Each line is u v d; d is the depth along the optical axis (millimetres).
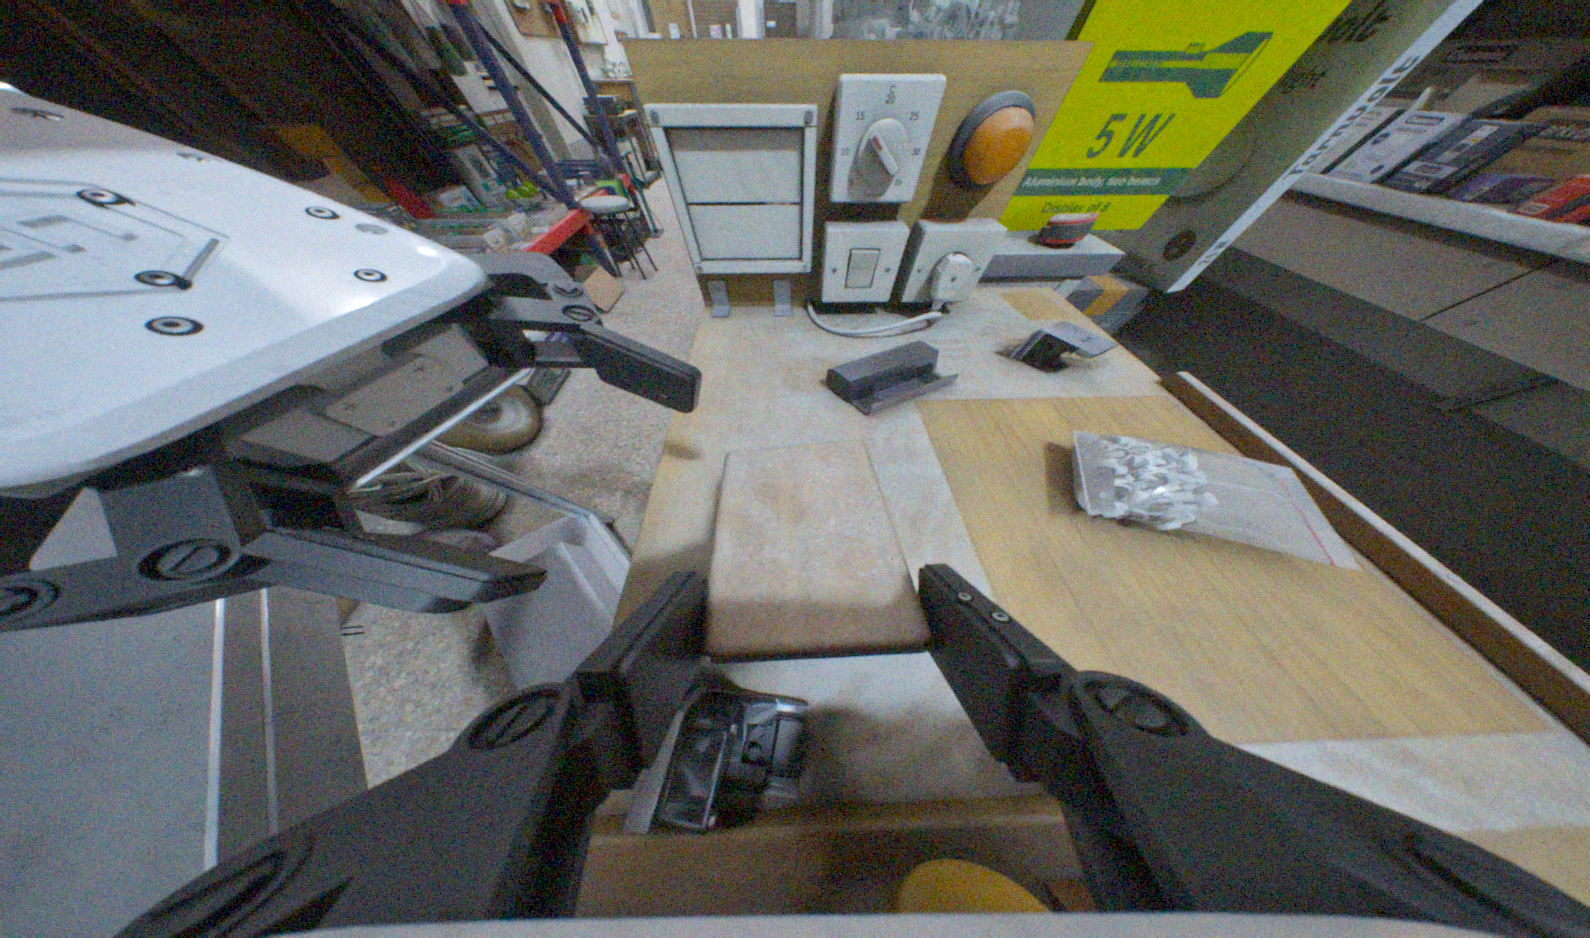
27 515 57
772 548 93
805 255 334
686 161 264
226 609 177
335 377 71
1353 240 625
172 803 130
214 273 59
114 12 911
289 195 71
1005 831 122
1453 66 594
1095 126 381
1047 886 113
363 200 1123
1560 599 608
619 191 2171
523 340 104
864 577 84
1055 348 304
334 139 1353
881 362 289
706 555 205
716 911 110
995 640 52
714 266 342
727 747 127
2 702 150
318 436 75
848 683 163
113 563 53
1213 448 263
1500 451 655
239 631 174
